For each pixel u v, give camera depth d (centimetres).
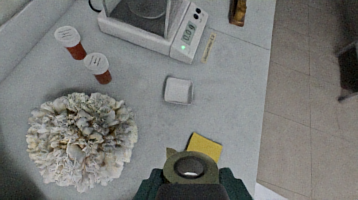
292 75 172.8
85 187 25.3
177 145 38.8
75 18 47.8
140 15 42.5
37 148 24.9
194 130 40.8
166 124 40.2
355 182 138.7
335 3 237.7
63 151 23.9
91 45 45.3
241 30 56.7
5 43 35.8
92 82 41.3
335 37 208.1
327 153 144.9
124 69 44.1
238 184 13.0
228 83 47.6
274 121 148.7
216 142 40.5
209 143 39.0
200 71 47.7
